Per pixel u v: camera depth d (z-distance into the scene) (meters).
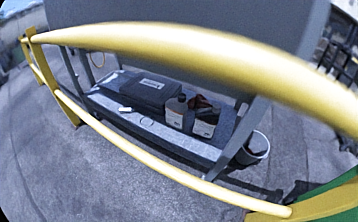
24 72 1.904
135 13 0.245
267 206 0.336
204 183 0.410
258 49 0.099
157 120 0.780
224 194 0.381
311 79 0.083
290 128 1.158
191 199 0.717
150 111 0.824
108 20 0.285
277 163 0.887
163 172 0.440
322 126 1.190
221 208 0.673
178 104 0.610
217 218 0.626
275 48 0.178
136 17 0.251
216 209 0.669
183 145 0.673
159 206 0.671
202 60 0.116
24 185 0.493
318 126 1.189
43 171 0.652
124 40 0.141
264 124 1.191
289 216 0.296
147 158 0.465
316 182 0.710
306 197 0.451
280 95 0.101
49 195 0.541
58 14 0.355
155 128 0.738
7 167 0.503
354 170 0.225
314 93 0.083
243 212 0.638
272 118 1.251
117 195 0.685
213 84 0.352
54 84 0.709
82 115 0.584
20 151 0.683
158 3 0.212
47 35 0.255
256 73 0.101
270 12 0.146
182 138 0.703
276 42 0.171
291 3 0.120
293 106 0.102
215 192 0.388
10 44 3.146
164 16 0.227
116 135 0.524
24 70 1.989
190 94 0.970
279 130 1.137
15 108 1.057
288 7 0.126
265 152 0.790
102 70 1.765
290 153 0.946
